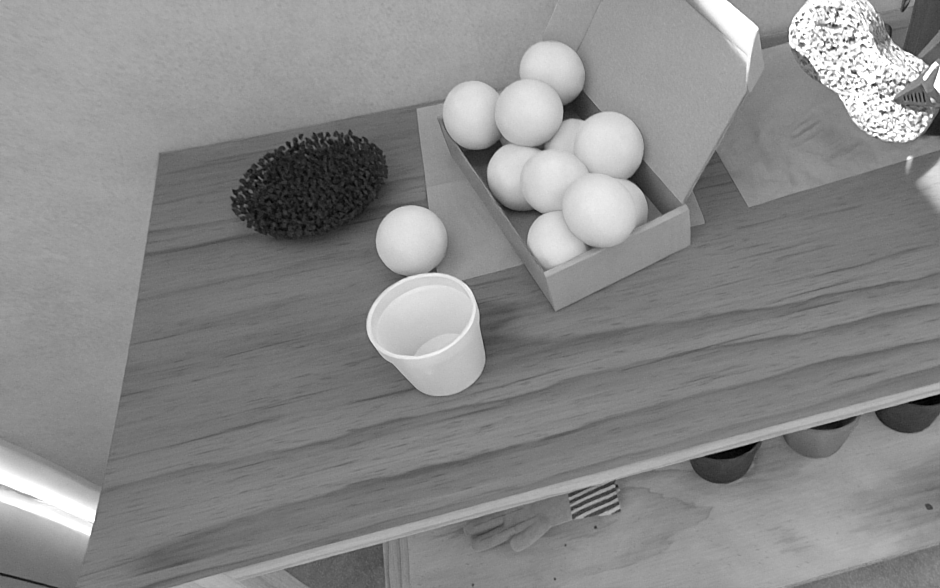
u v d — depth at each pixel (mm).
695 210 821
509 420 684
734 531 1262
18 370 1126
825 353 713
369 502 644
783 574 1219
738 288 760
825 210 816
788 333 727
